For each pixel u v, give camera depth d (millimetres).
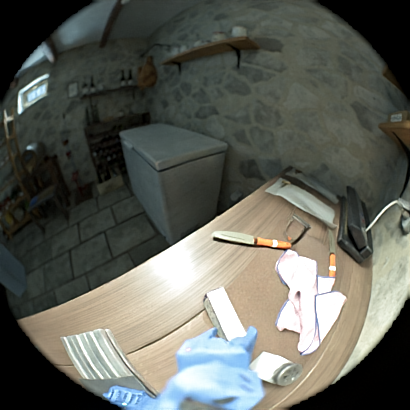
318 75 344
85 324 116
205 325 174
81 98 1000
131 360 92
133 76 1429
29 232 839
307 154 627
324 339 99
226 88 810
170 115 1472
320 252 284
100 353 67
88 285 757
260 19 281
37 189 1026
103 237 1169
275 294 215
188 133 1074
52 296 483
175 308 195
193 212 1085
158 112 1654
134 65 1302
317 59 281
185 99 1169
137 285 218
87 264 902
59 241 971
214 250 300
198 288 230
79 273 805
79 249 991
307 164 650
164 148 780
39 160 802
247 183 1069
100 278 843
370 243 197
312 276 212
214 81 844
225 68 716
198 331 164
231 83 760
